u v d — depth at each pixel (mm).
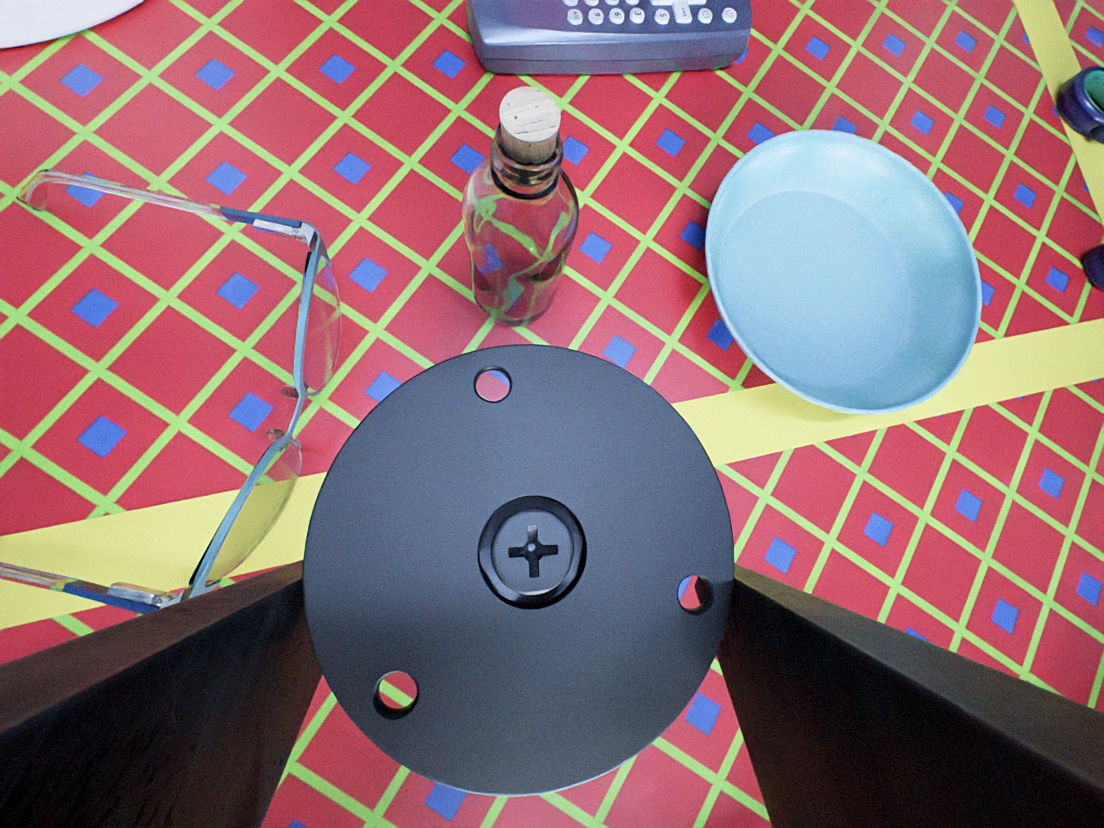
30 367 167
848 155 216
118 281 176
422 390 77
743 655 75
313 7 209
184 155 188
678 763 175
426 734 68
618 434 81
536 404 80
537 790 69
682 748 176
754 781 178
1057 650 207
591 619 75
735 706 77
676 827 171
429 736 68
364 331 187
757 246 216
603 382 82
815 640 57
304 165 195
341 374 182
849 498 205
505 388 191
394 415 76
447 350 190
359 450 74
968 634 202
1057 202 255
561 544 76
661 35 209
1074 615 211
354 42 209
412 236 197
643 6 210
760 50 243
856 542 202
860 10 259
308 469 174
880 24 259
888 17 261
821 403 183
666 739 176
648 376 201
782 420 207
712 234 200
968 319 204
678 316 208
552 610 74
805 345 210
